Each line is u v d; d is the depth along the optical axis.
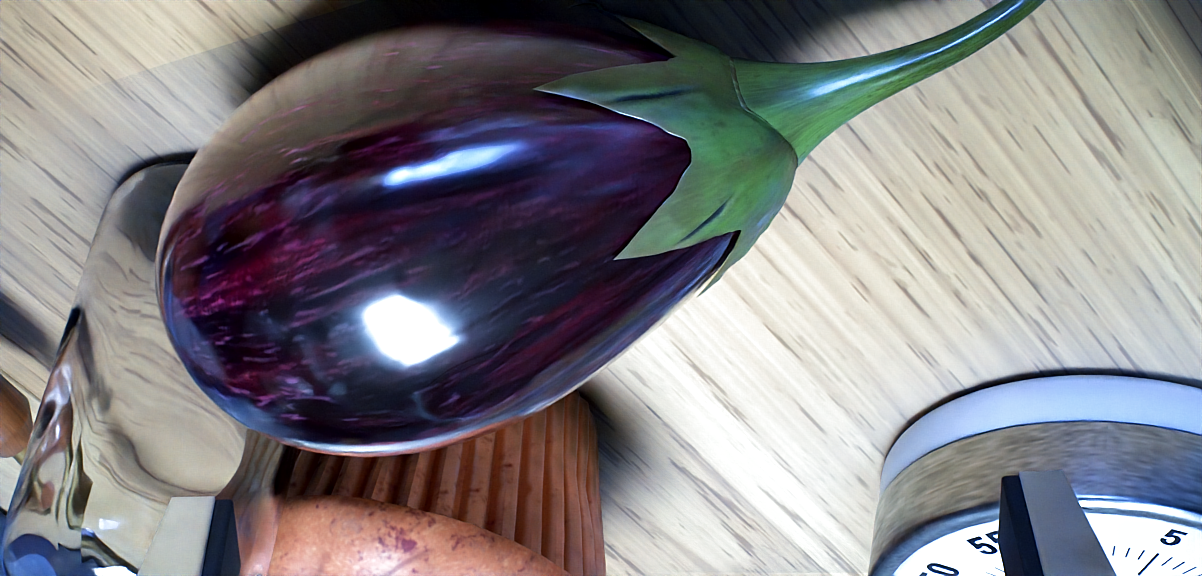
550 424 0.444
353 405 0.351
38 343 0.473
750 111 0.345
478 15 0.374
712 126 0.342
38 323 0.467
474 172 0.340
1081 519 0.280
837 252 0.408
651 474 0.476
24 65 0.402
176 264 0.358
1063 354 0.422
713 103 0.343
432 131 0.342
